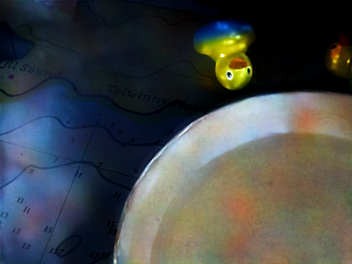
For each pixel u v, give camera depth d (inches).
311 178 15.63
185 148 16.30
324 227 14.91
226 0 17.79
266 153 16.28
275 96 16.11
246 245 15.11
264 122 16.46
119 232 15.05
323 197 15.30
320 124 16.16
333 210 15.07
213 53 17.36
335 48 16.59
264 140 16.48
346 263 14.34
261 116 16.41
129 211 15.39
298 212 15.25
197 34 17.46
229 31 16.81
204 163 16.49
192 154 16.40
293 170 15.85
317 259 14.56
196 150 16.42
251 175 16.04
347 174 15.47
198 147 16.42
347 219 14.87
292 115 16.30
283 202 15.47
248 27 16.97
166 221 15.93
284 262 14.70
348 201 15.10
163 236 15.73
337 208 15.07
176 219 15.89
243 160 16.32
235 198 15.81
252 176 16.02
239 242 15.19
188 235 15.59
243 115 16.39
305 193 15.46
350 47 16.37
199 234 15.54
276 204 15.48
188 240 15.52
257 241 15.10
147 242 15.62
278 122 16.41
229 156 16.47
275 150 16.26
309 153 16.00
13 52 19.72
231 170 16.24
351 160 15.64
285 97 16.10
